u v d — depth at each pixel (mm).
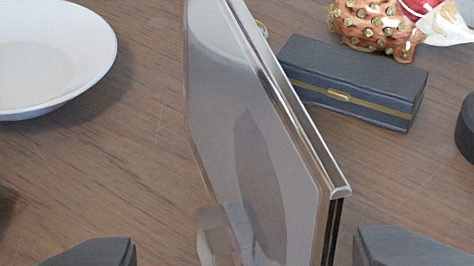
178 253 368
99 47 455
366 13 480
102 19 466
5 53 464
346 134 442
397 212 398
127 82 464
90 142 422
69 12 476
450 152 436
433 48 513
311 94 454
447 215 399
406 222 393
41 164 407
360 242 164
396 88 436
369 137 441
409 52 491
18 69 453
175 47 494
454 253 151
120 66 475
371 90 436
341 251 376
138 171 408
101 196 393
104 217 382
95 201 390
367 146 435
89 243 163
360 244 163
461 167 427
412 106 432
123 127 433
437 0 470
